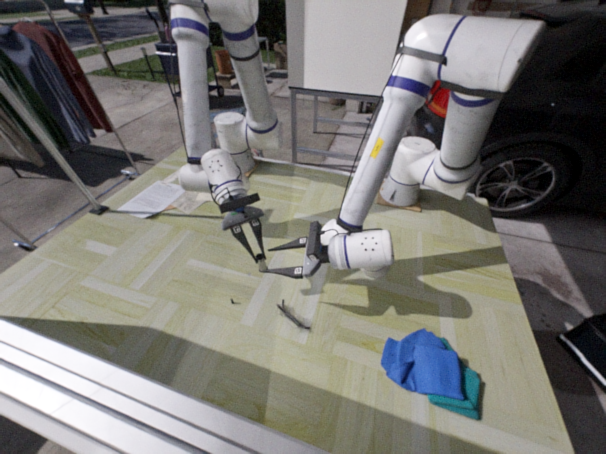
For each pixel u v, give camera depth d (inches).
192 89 32.15
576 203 83.07
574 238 85.76
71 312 32.94
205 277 37.00
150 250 40.60
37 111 63.43
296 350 29.79
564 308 67.17
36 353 5.76
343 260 26.24
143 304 33.83
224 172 30.33
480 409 25.86
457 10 134.40
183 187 36.31
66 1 201.87
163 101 178.66
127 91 193.63
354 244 25.90
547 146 73.01
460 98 23.68
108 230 43.75
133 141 134.01
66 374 5.69
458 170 35.49
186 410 5.02
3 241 82.26
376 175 27.76
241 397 26.38
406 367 27.55
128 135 139.09
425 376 26.87
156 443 4.66
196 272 37.62
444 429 24.67
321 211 47.94
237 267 38.35
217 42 327.55
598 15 62.80
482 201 50.63
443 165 36.33
